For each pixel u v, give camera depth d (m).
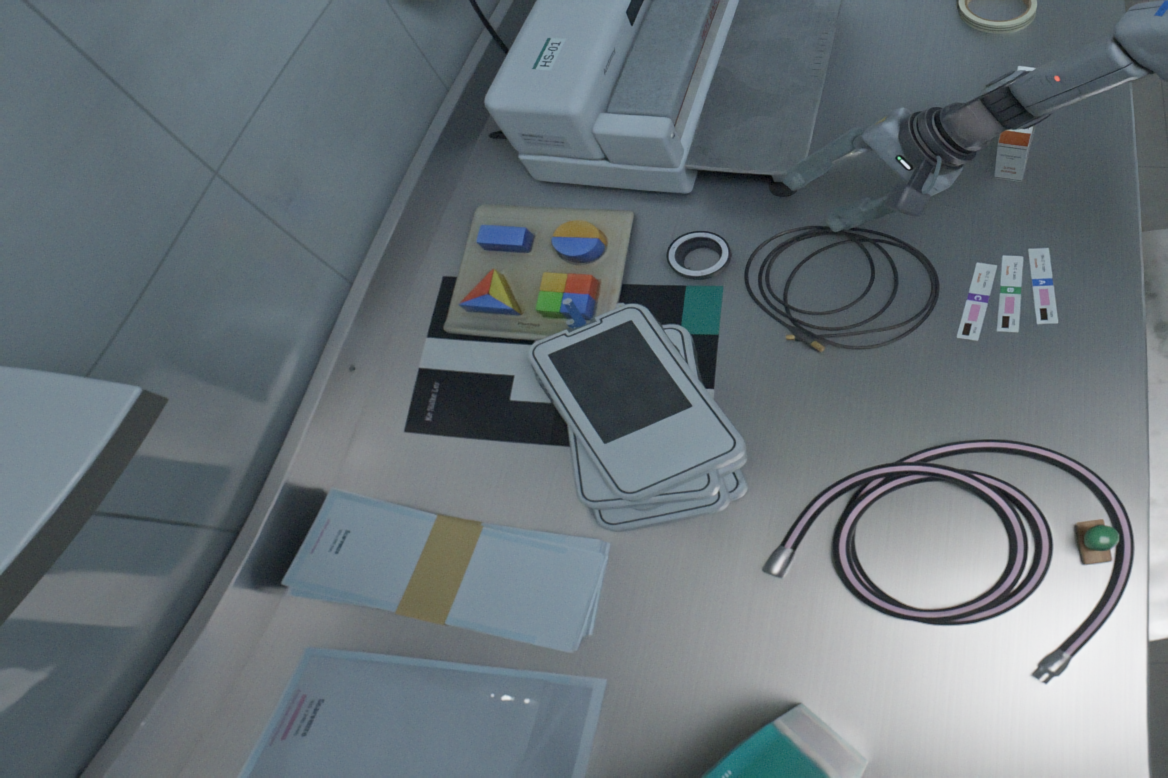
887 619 0.680
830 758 0.510
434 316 0.894
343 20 0.847
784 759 0.470
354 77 0.869
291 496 0.679
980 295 0.940
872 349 0.892
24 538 0.286
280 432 0.711
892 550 0.731
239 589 0.612
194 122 0.642
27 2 0.487
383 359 0.849
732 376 0.864
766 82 1.072
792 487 0.777
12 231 0.477
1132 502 0.767
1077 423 0.831
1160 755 1.147
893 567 0.719
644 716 0.606
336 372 0.769
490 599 0.639
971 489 0.762
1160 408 0.948
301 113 0.783
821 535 0.741
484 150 1.067
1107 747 0.594
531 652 0.639
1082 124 1.115
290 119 0.767
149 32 0.593
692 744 0.592
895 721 0.610
